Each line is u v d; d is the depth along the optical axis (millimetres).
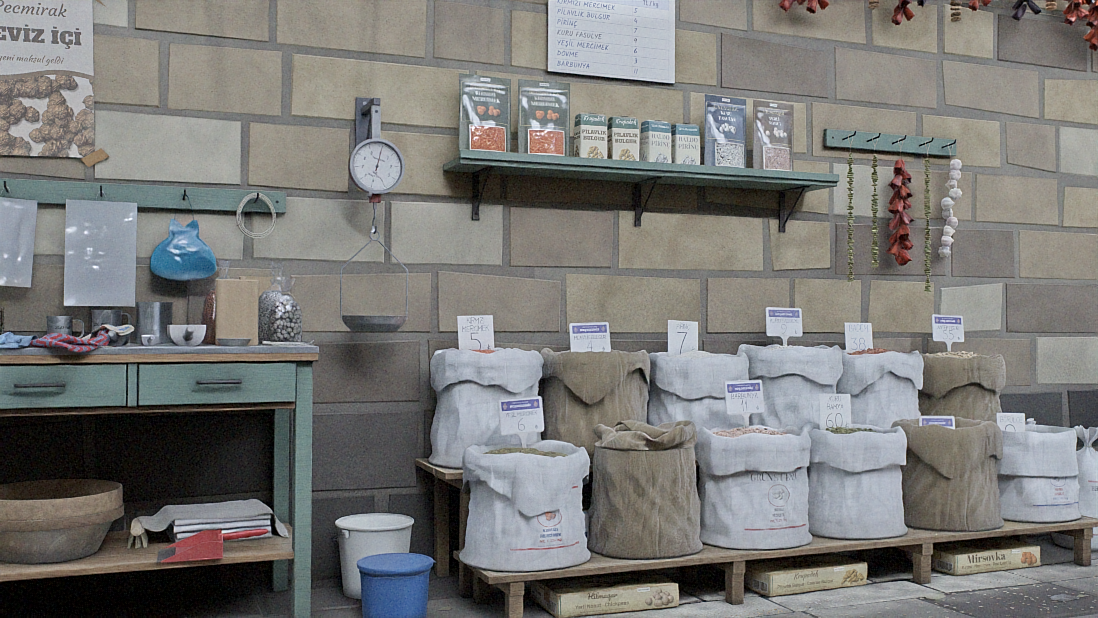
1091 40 4746
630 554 3174
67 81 3262
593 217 3922
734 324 4140
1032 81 4736
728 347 4129
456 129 3735
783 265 4227
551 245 3858
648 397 3688
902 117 4463
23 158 3220
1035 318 4718
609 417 3541
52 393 2751
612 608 3167
